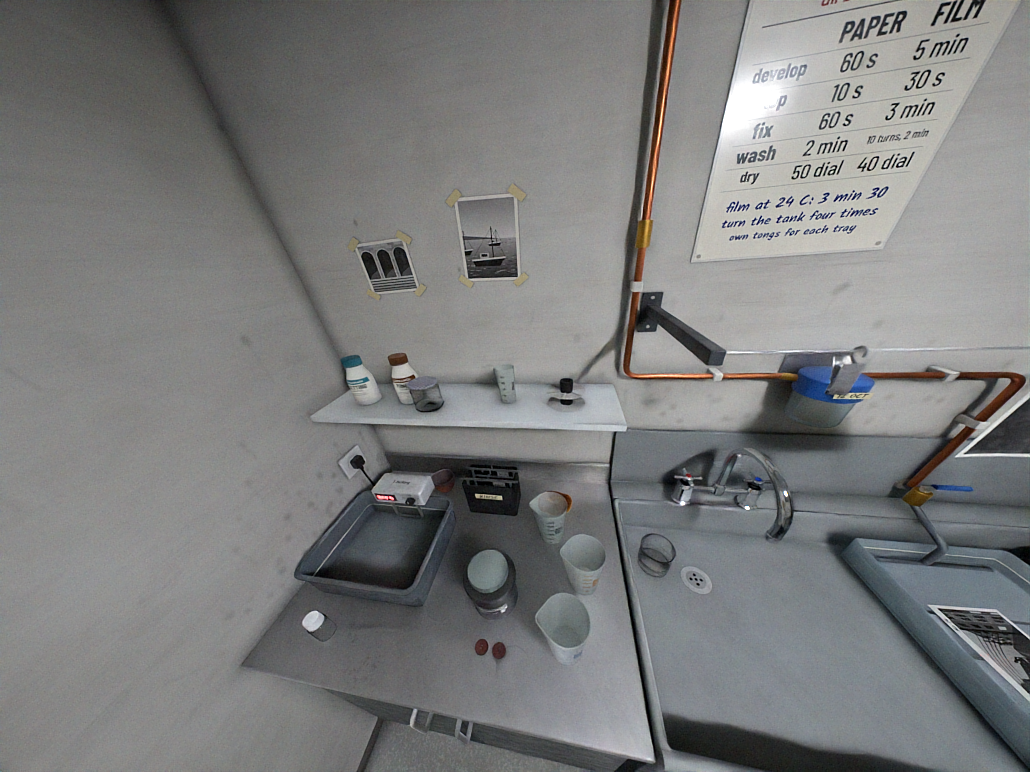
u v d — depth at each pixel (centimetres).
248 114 53.1
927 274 50.7
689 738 51.1
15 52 34.1
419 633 59.9
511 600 59.8
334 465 81.0
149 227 45.0
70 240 37.9
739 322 60.1
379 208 58.6
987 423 60.0
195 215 50.6
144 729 44.6
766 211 49.1
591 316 64.3
